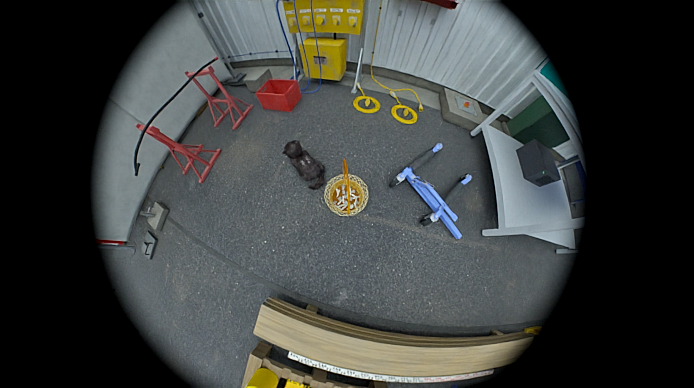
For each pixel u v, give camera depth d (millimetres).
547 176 646
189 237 912
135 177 835
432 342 558
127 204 775
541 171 651
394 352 522
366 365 500
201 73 791
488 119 989
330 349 542
